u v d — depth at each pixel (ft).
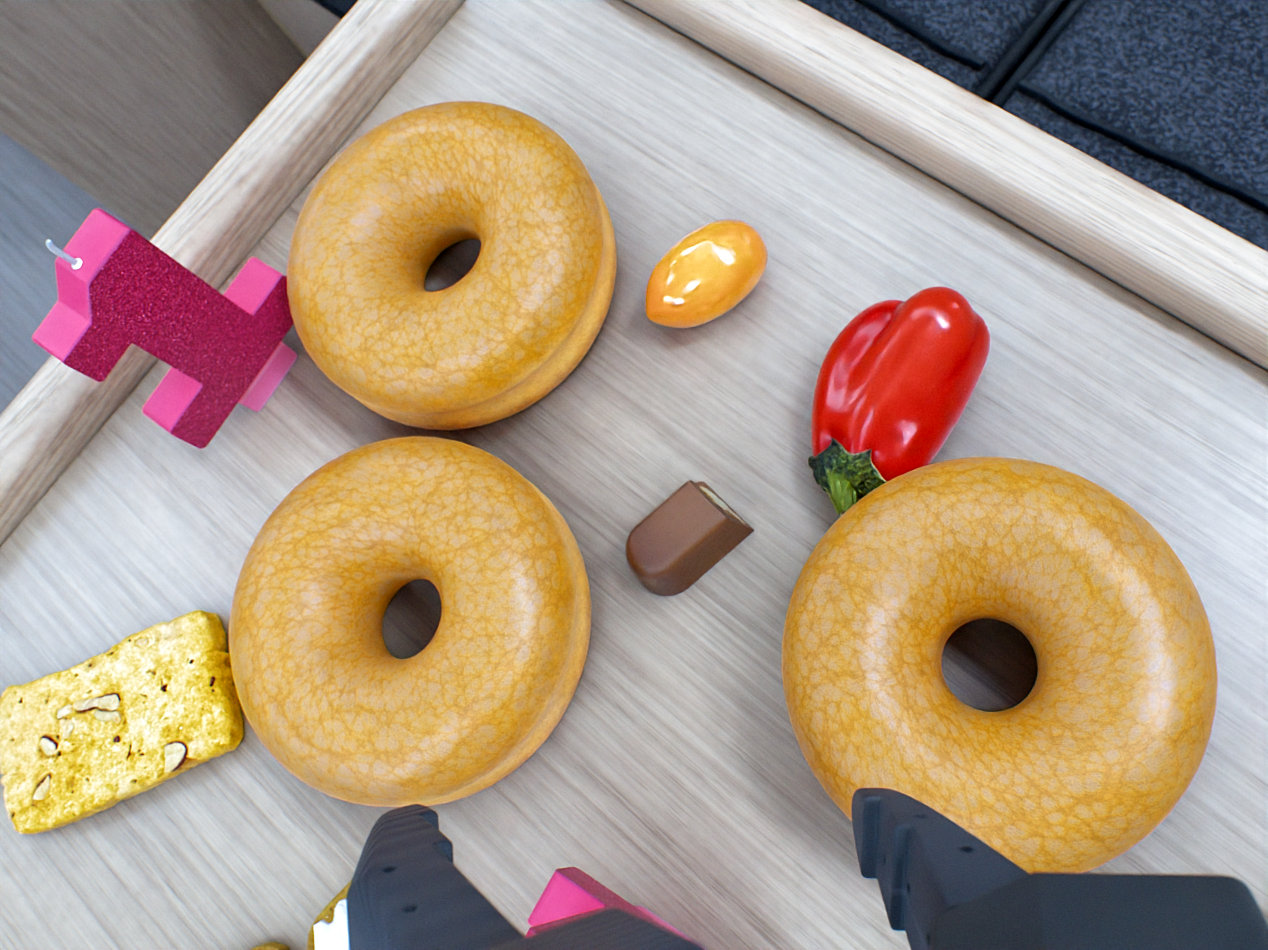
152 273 0.932
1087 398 0.944
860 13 2.114
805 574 0.844
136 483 1.142
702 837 0.915
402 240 1.036
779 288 1.038
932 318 0.898
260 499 1.103
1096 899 0.359
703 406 1.022
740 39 1.074
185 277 0.963
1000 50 2.054
